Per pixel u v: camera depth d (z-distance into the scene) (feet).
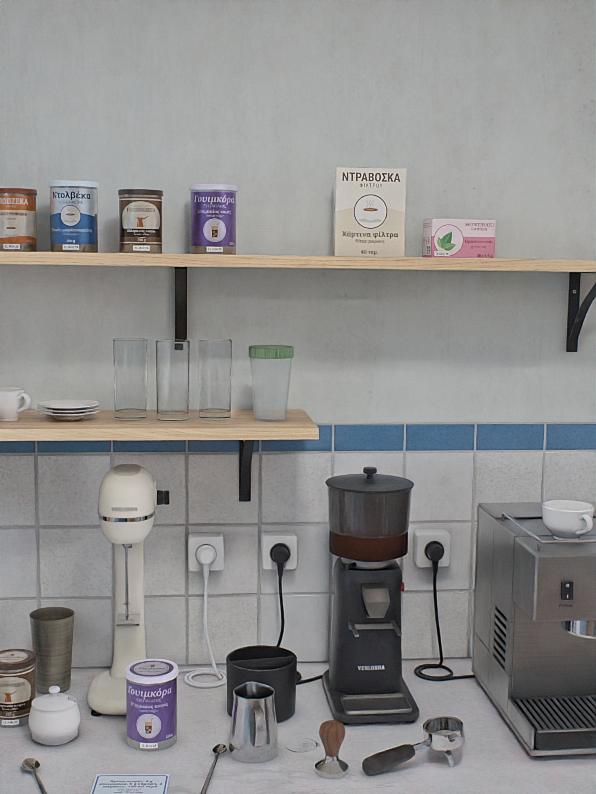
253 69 7.034
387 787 5.753
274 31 7.019
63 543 7.246
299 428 6.489
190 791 5.680
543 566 5.970
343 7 7.047
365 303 7.299
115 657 6.976
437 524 7.510
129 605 6.942
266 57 7.033
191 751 6.145
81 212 6.587
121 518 6.396
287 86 7.070
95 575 7.296
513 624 6.430
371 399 7.384
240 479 7.311
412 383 7.401
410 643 7.595
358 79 7.113
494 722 6.590
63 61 6.902
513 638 6.445
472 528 7.549
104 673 7.026
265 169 7.120
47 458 7.166
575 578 5.999
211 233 6.739
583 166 7.345
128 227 6.596
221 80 7.021
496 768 5.986
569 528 6.183
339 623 6.820
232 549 7.375
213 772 5.896
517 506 7.064
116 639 6.966
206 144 7.060
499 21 7.166
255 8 6.988
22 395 6.559
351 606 6.757
